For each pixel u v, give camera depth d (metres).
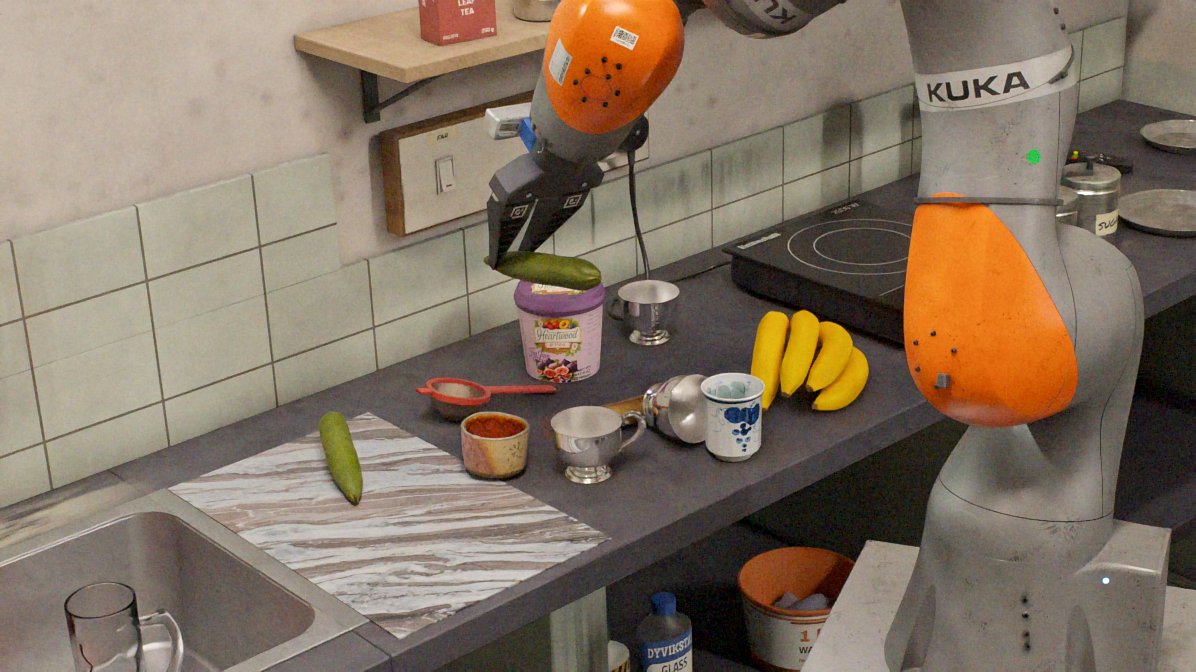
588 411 2.165
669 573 2.885
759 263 2.566
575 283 1.996
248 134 2.215
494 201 1.983
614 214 2.639
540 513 2.068
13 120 2.014
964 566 1.753
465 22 2.153
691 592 2.833
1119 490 3.083
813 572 2.712
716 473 2.146
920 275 1.655
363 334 2.398
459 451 2.215
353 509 2.088
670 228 2.723
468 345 2.495
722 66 2.720
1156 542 1.762
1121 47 3.377
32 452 2.126
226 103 2.184
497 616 1.906
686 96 2.687
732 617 2.766
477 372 2.416
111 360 2.162
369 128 2.330
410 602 1.907
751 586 2.685
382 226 2.386
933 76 1.641
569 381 2.379
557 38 1.821
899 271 2.516
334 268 2.338
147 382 2.202
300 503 2.105
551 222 2.050
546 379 2.381
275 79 2.219
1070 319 1.630
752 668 2.644
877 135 2.982
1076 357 1.640
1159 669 1.841
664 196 2.696
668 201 2.705
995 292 1.613
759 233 2.845
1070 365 1.640
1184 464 3.158
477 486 2.129
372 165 2.349
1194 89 3.326
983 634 1.754
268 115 2.226
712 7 1.740
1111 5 3.340
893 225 2.676
